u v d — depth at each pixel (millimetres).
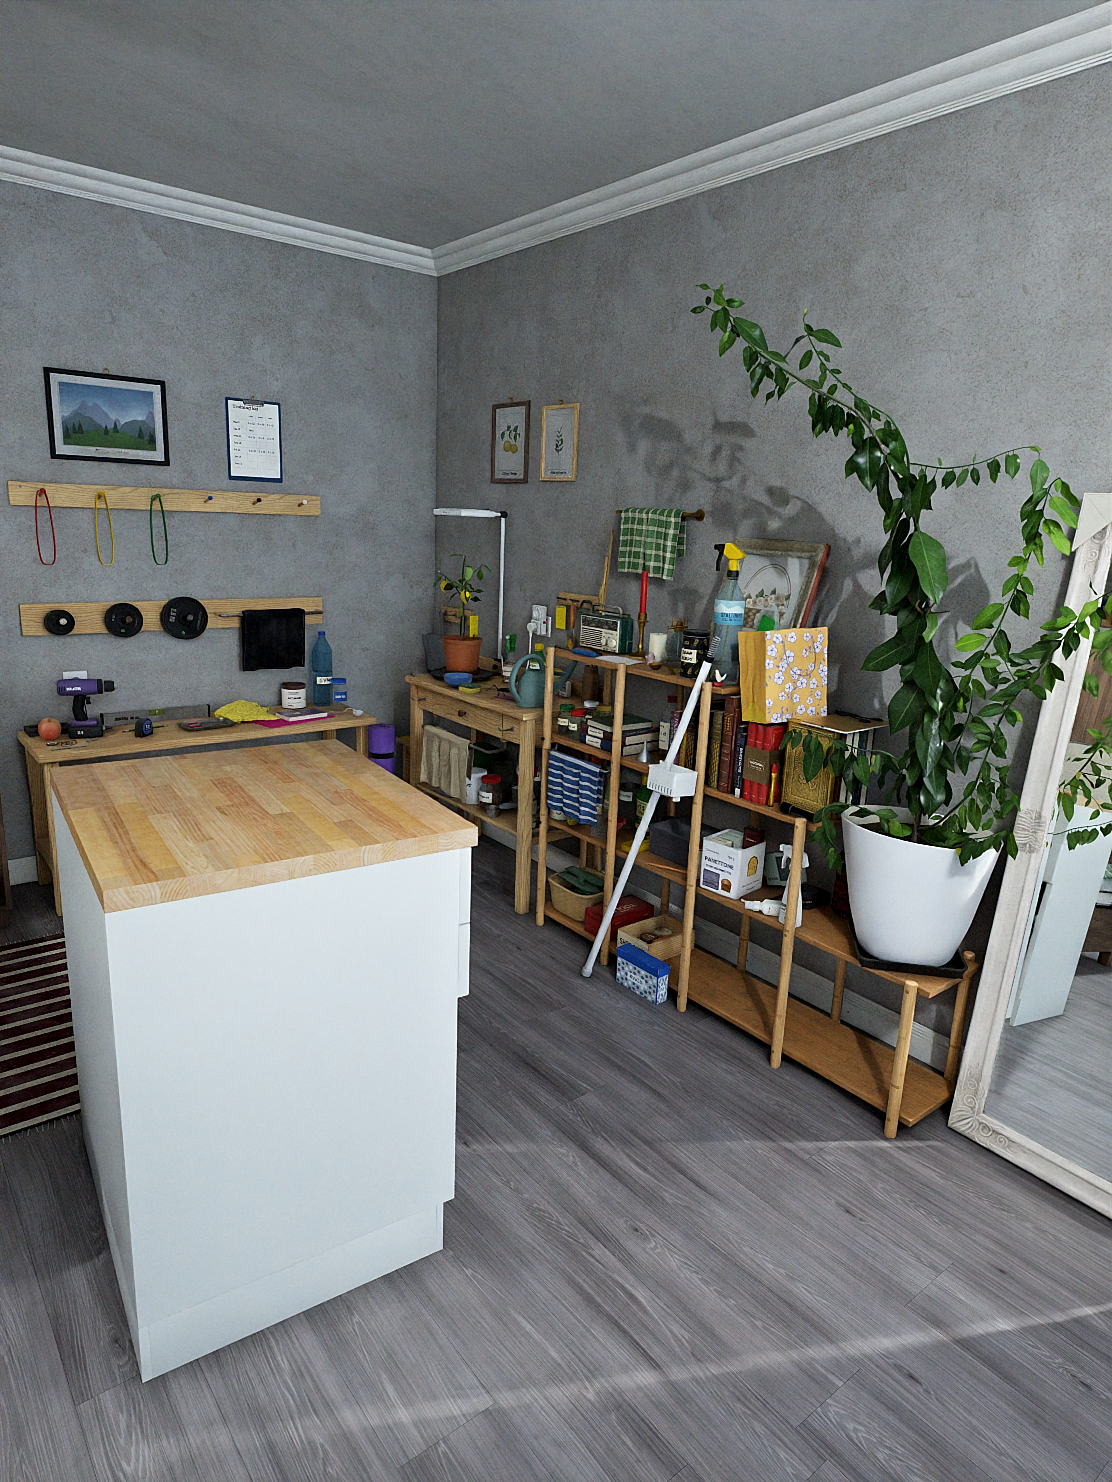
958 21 2072
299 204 3550
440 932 1762
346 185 3315
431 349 4281
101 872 1469
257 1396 1603
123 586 3668
